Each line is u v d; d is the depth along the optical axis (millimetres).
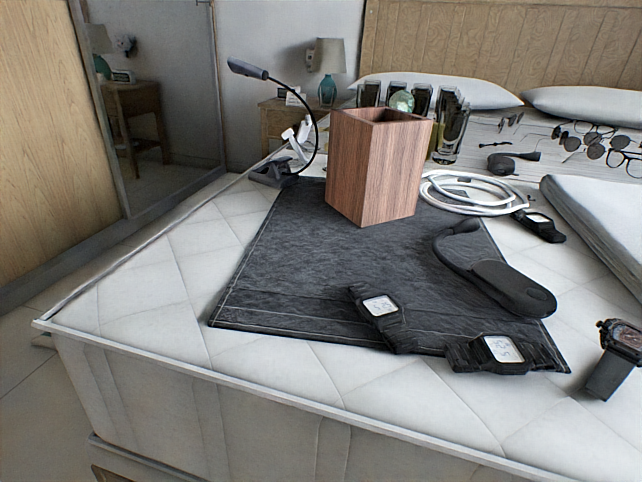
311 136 1056
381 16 1774
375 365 345
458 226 560
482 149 1019
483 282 439
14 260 1253
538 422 302
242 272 458
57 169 1341
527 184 798
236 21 1996
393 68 1868
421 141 548
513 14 1624
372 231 568
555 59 1653
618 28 1545
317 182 739
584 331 399
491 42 1692
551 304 392
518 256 531
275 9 1910
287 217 596
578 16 1564
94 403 435
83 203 1476
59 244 1406
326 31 1890
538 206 695
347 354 355
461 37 1721
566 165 924
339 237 547
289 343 364
